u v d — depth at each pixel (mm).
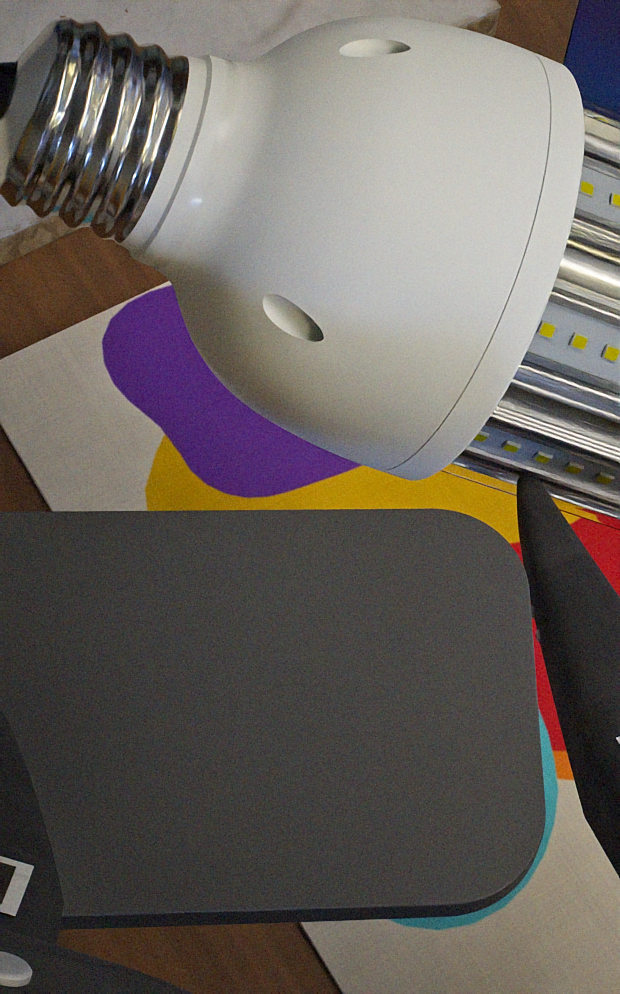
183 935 635
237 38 755
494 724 395
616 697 432
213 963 633
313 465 704
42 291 719
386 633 400
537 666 686
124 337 714
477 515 705
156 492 692
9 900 259
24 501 686
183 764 384
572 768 442
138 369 709
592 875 659
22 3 748
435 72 459
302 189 447
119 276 726
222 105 456
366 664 397
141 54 459
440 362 454
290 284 449
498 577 409
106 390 704
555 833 663
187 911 372
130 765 383
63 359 707
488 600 406
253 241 451
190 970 631
